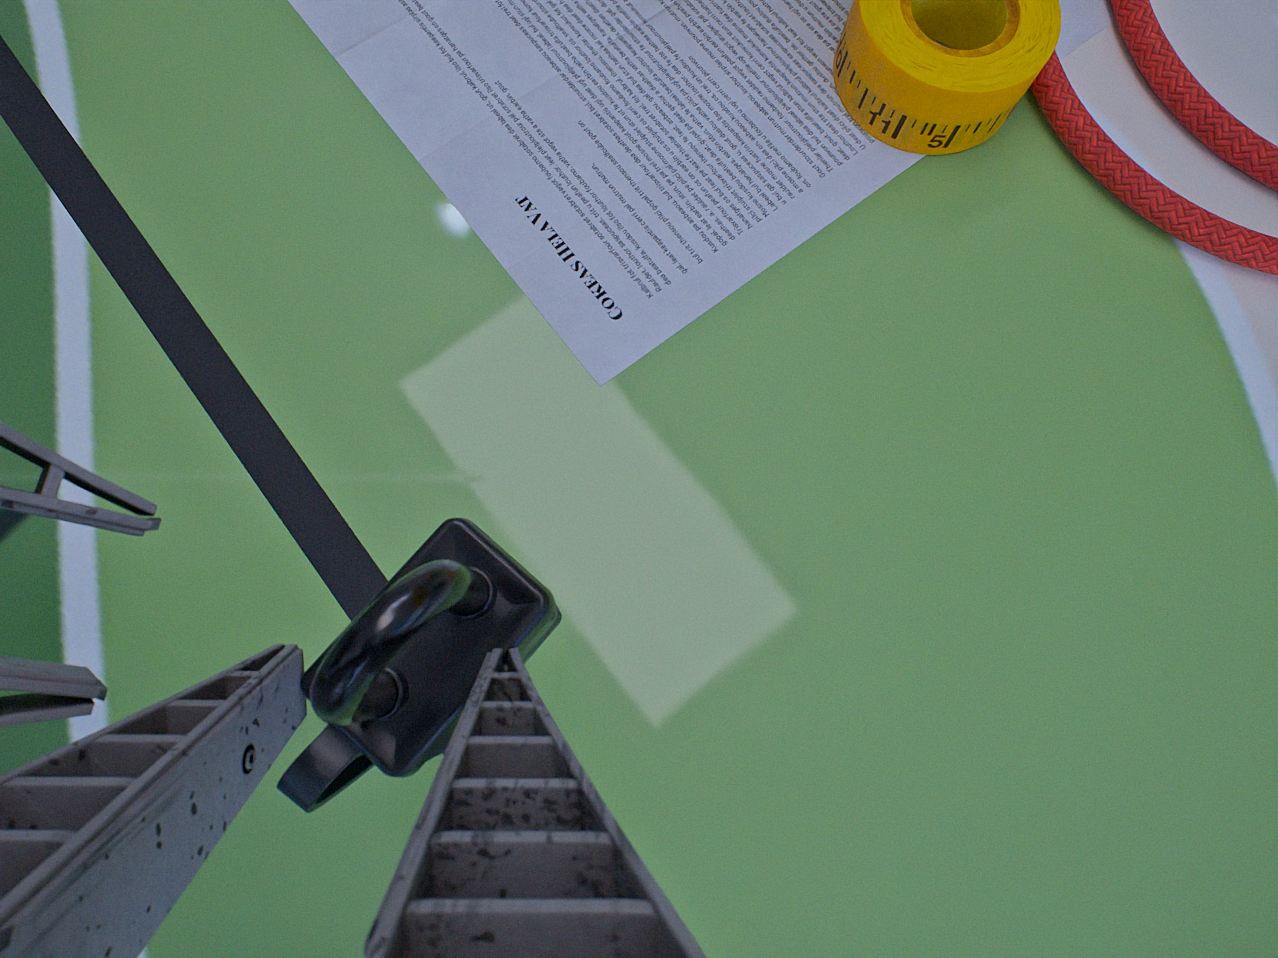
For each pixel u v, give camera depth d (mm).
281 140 295
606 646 253
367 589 255
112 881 96
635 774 244
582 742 246
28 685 120
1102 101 310
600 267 286
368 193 290
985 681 255
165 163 291
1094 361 283
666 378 276
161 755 117
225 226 285
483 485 265
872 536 265
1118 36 318
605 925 82
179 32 305
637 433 271
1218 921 239
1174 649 259
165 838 108
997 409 278
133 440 265
